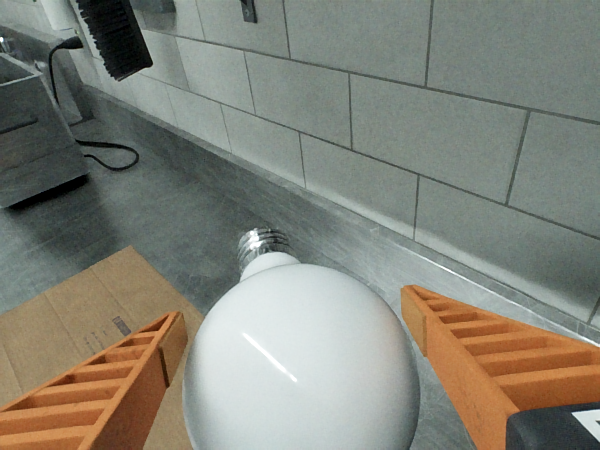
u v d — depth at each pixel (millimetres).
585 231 360
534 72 328
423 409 452
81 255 730
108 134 1157
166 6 652
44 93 833
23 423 82
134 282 656
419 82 407
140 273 671
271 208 721
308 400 104
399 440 114
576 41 298
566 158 342
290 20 493
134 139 1087
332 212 592
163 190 882
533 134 352
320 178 605
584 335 394
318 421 103
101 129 1191
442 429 434
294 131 594
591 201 344
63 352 559
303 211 648
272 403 104
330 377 106
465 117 390
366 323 118
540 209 380
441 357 100
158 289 638
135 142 1095
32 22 1314
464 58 363
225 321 121
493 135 378
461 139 404
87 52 1056
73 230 795
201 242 726
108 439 77
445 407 452
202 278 653
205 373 115
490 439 77
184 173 933
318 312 116
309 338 110
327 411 104
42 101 835
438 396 462
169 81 810
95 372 98
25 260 735
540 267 410
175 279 657
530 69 329
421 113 423
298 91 545
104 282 663
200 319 581
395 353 119
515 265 431
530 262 416
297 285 124
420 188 474
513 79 342
